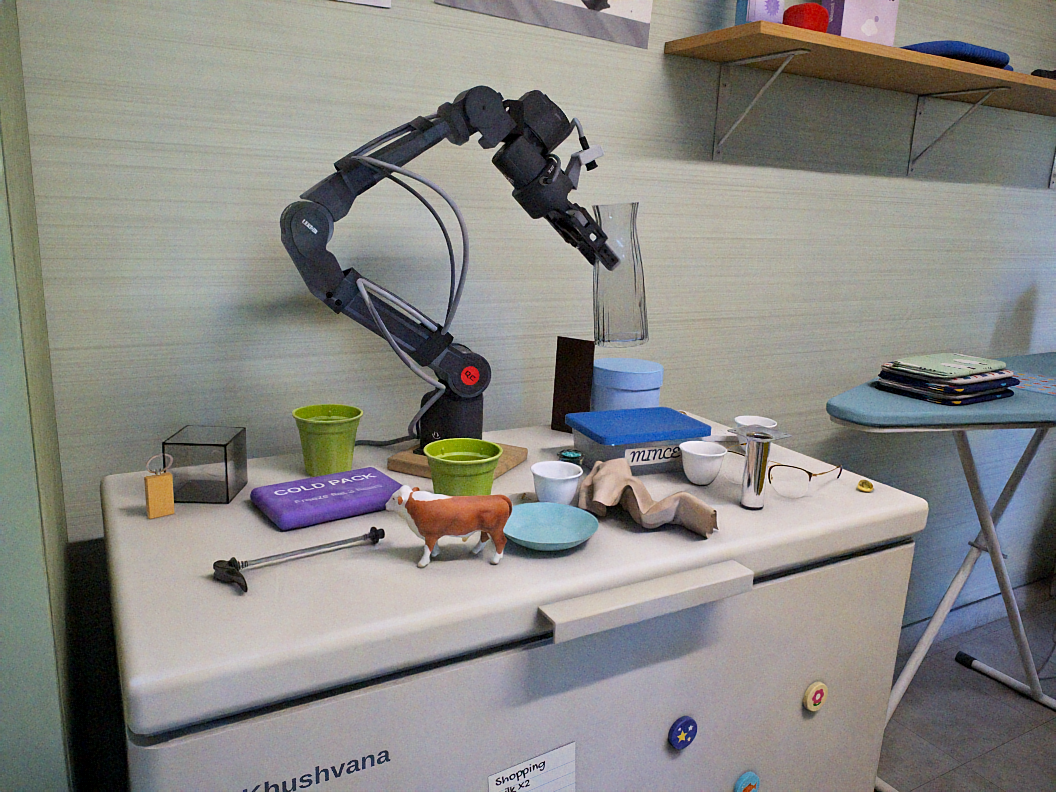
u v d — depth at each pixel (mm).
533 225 1414
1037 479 2472
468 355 1083
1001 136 2008
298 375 1268
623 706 892
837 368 1897
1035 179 2120
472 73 1298
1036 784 1786
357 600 758
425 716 762
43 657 647
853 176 1780
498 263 1397
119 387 1145
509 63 1325
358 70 1209
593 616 788
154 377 1164
